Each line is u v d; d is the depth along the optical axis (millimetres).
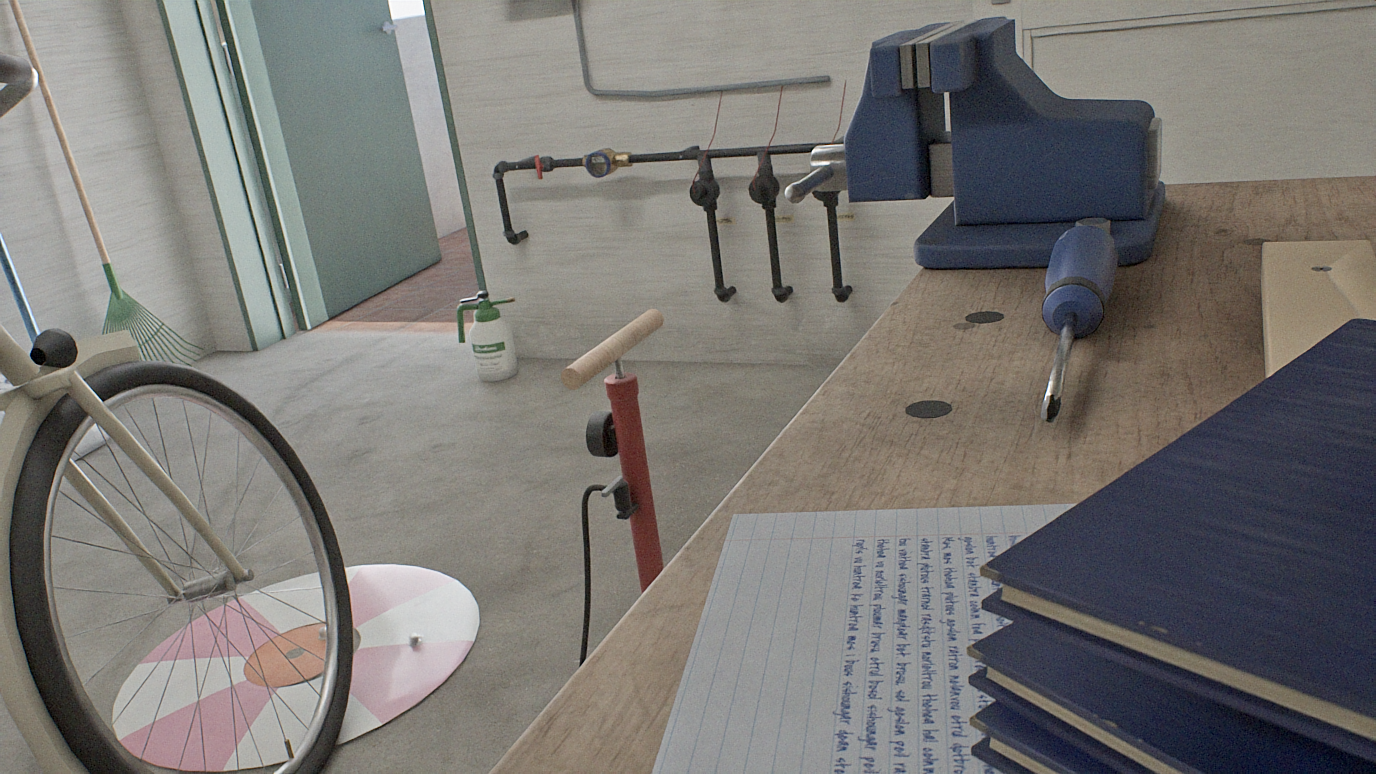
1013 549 244
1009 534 357
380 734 1830
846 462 424
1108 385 461
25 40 3451
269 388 3671
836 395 490
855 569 349
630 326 1536
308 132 4280
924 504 385
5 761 1895
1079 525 250
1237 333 497
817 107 2939
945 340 538
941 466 411
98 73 3725
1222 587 221
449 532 2497
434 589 2242
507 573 2285
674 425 2917
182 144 3900
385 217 4743
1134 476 269
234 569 1623
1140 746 229
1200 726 231
